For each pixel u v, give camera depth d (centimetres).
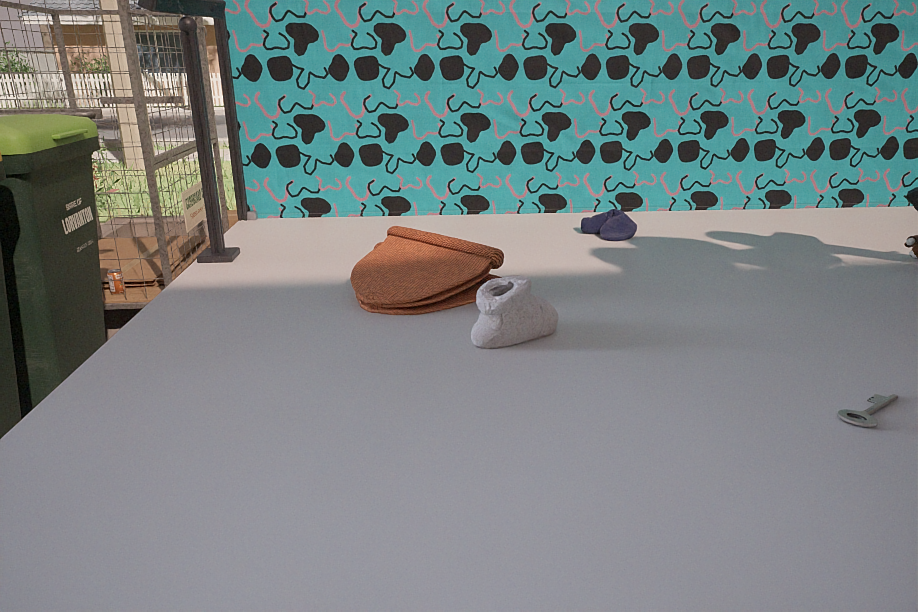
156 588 42.6
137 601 41.6
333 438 59.7
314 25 132.9
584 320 87.0
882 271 107.2
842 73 144.0
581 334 82.5
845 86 145.0
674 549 45.9
